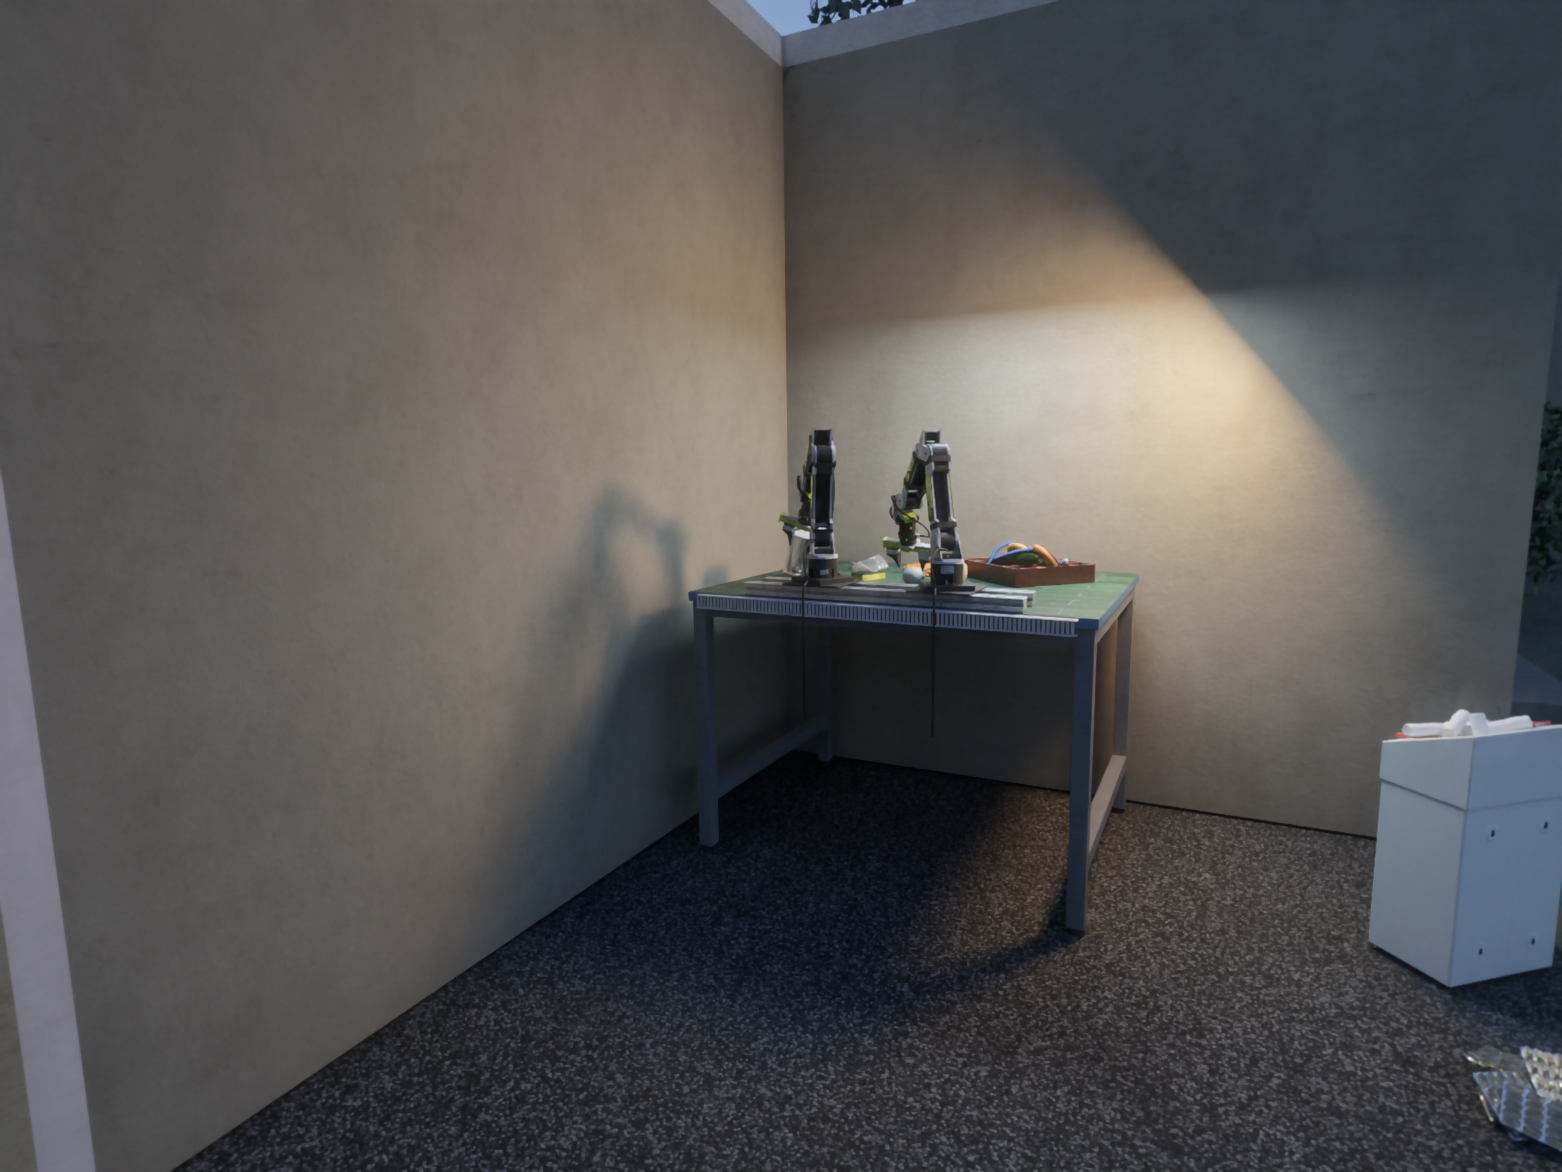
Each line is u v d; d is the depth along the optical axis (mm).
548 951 2361
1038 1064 1896
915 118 3347
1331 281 2829
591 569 2627
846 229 3527
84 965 1484
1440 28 2630
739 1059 1923
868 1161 1639
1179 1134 1698
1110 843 2982
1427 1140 1680
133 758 1533
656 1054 1943
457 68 2087
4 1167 1402
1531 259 2606
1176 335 3047
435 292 2060
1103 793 2839
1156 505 3148
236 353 1655
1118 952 2322
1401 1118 1736
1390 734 2922
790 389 3730
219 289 1622
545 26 2341
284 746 1781
